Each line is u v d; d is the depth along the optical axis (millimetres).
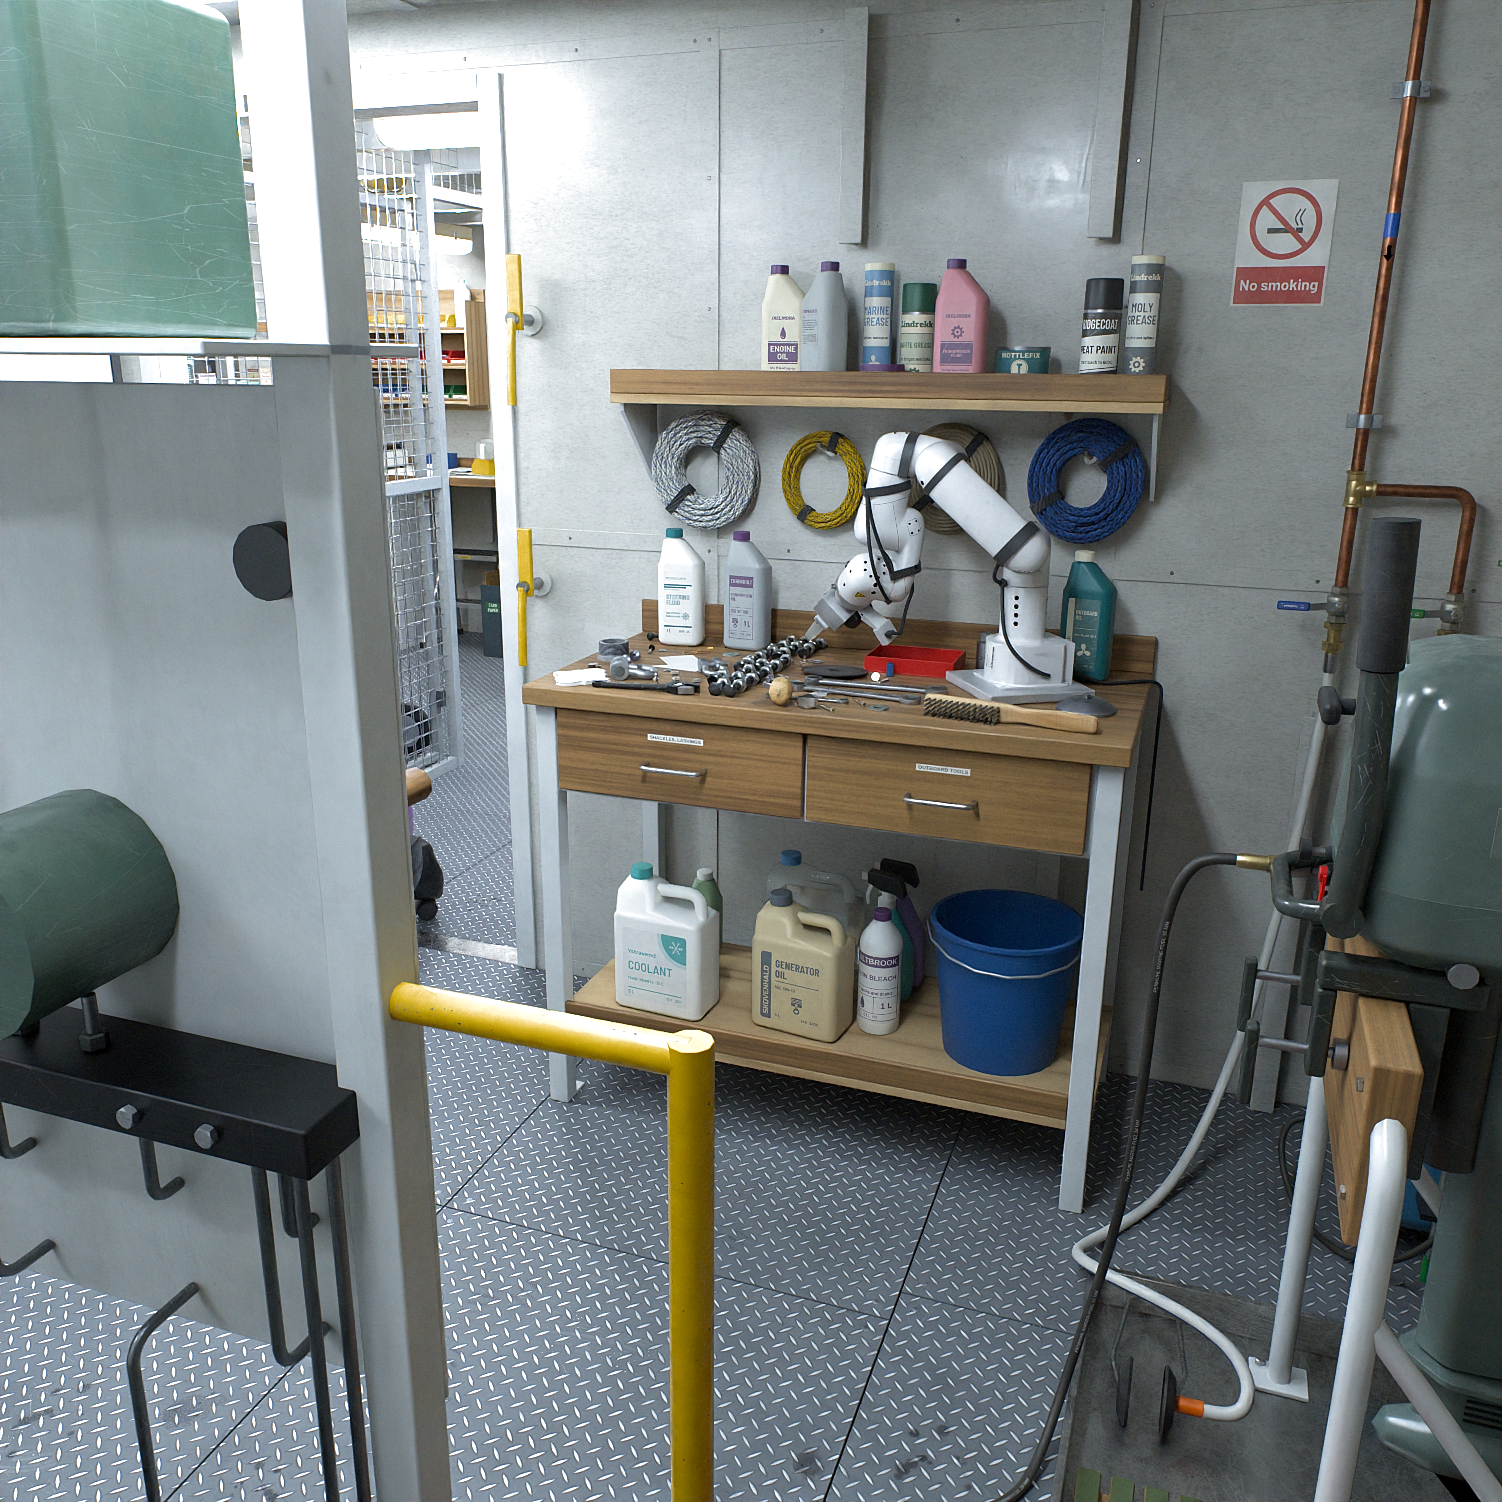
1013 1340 1971
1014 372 2298
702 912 2517
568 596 2865
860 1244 2183
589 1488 1706
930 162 2370
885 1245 2181
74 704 1124
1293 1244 1807
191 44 905
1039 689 2261
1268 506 2330
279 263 881
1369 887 1283
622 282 2631
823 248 2477
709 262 2555
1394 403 2219
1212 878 2544
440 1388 1184
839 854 2807
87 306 847
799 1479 1723
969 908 2509
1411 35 2029
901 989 2615
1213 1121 2547
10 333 857
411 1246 1111
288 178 862
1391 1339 1233
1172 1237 2207
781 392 2381
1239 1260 2152
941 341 2286
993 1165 2401
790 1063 2385
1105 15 2164
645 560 2778
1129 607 2460
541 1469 1735
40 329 844
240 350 808
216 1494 1692
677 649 2634
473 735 5123
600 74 2534
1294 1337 1847
